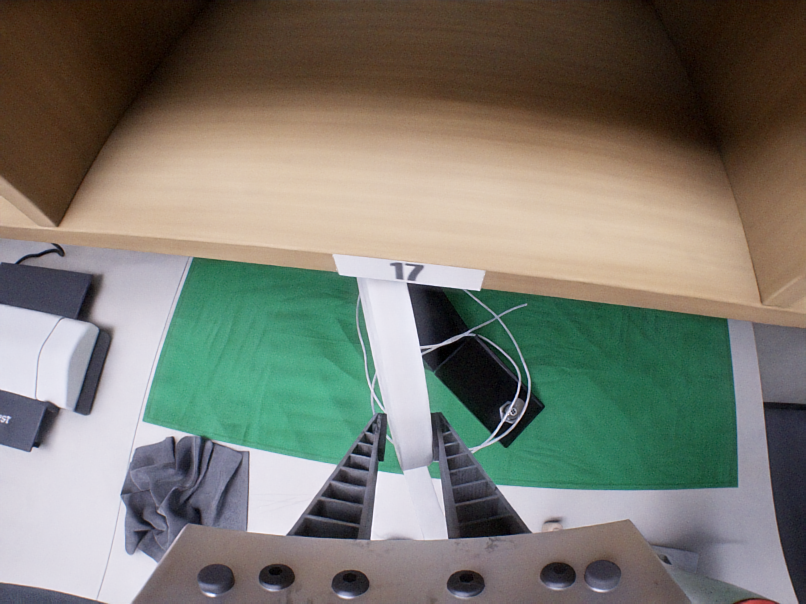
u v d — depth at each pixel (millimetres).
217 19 180
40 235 133
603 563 59
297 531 101
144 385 558
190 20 178
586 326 591
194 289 622
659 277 116
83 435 522
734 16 123
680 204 128
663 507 480
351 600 57
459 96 147
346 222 124
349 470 135
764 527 456
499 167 133
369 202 127
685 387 548
